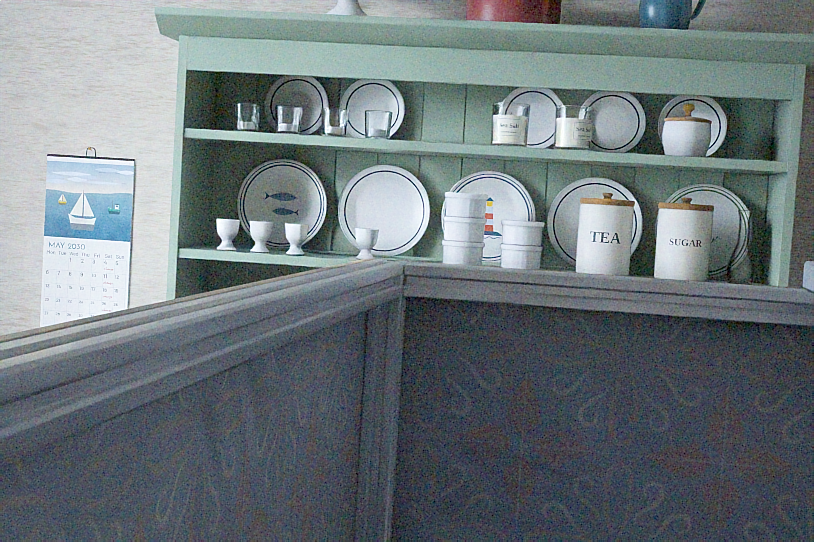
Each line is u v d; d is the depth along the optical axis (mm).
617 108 2715
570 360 736
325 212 2791
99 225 2921
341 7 2639
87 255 2929
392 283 724
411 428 754
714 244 2697
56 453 322
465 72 2535
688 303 709
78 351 284
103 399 299
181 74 2612
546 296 717
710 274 2684
